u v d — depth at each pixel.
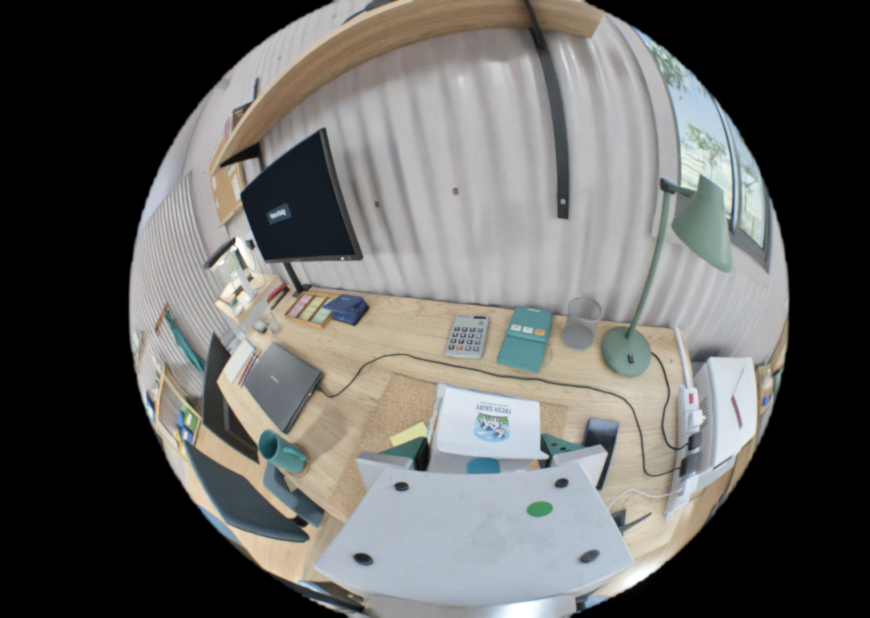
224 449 0.866
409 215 0.594
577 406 0.426
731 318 0.366
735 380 0.248
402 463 0.103
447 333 0.631
